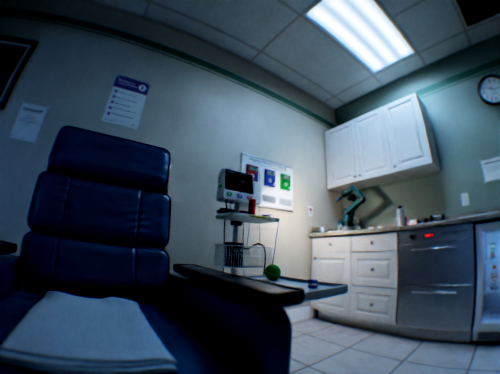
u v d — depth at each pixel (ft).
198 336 1.651
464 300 3.653
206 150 6.301
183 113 6.090
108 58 5.034
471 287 3.606
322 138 9.506
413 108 6.375
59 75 4.230
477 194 5.177
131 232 2.729
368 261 6.005
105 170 2.765
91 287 2.184
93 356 0.882
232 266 4.166
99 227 2.507
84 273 2.179
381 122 7.328
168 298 2.874
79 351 0.885
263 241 6.810
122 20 5.358
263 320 1.328
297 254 7.481
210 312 1.823
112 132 4.909
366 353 4.161
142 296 2.769
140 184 3.055
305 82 8.896
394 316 4.948
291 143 8.315
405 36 5.871
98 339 1.114
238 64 7.614
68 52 4.383
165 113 5.783
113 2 5.014
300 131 8.751
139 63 5.541
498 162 4.684
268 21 6.155
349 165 8.231
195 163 6.042
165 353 1.146
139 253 2.664
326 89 9.207
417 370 2.969
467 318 3.457
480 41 4.916
